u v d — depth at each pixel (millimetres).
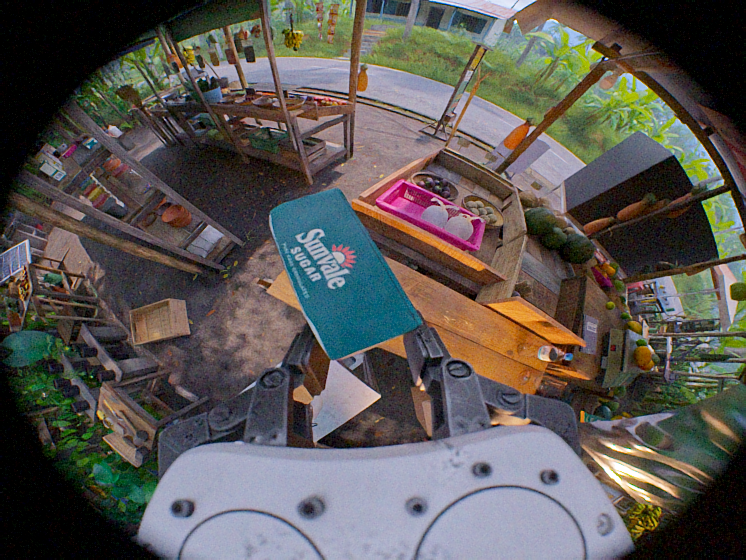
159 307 1076
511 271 638
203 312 1210
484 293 734
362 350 61
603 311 644
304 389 54
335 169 1773
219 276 1300
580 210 1241
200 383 1063
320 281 63
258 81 2082
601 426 89
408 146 2114
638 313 2576
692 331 1579
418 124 2368
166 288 1155
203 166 1460
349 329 61
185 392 986
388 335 62
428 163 1002
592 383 591
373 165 1888
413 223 733
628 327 636
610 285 965
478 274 700
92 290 854
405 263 1557
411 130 2263
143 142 1269
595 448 87
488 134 2685
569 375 565
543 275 773
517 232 752
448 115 1922
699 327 1413
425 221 680
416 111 2421
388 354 1452
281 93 595
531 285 738
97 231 319
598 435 88
